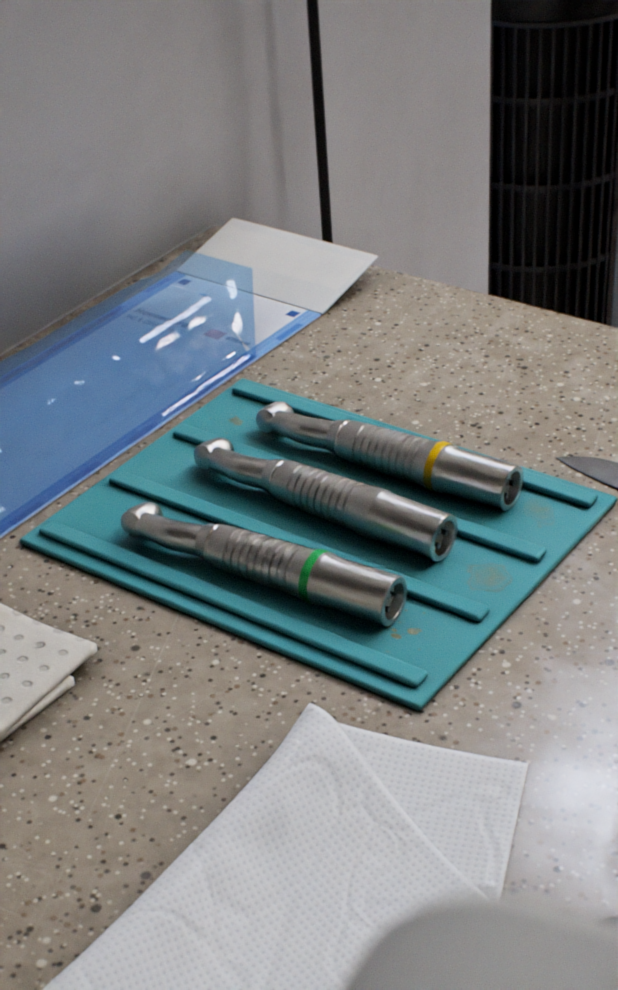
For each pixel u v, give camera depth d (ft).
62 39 2.199
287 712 1.647
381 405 2.127
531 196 3.764
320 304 2.357
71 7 2.191
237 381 2.185
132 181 2.424
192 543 1.825
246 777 1.574
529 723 1.609
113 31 2.277
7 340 2.317
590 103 3.635
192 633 1.762
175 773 1.585
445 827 1.500
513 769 1.555
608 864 1.450
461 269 3.400
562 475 1.964
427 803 1.527
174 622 1.780
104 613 1.802
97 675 1.715
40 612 1.811
